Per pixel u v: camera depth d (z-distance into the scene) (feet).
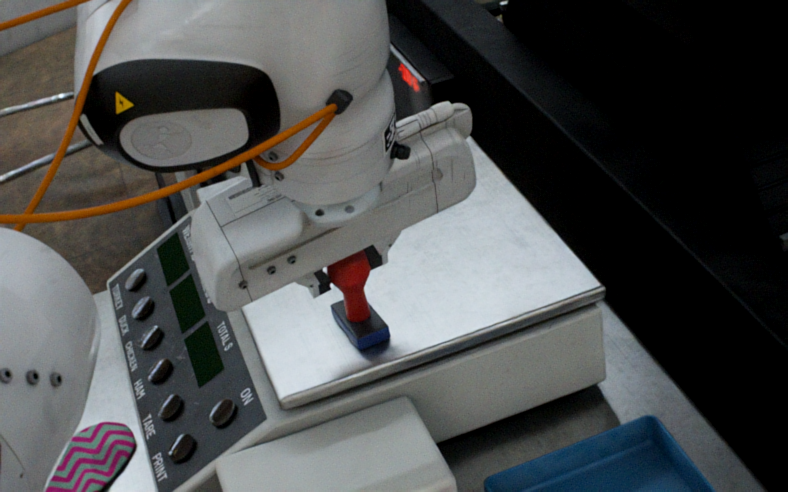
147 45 1.919
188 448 2.775
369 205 2.442
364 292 2.770
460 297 2.871
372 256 2.740
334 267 2.689
